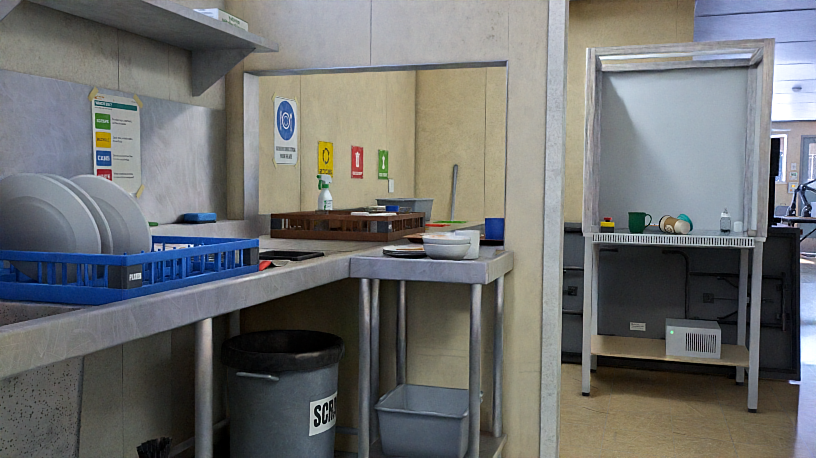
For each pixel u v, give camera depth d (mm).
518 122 2517
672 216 4351
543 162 2498
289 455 2306
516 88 2513
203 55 2626
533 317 2536
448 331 2633
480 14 2538
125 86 2319
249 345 2554
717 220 4277
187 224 2523
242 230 2804
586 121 3891
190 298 1480
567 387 4149
